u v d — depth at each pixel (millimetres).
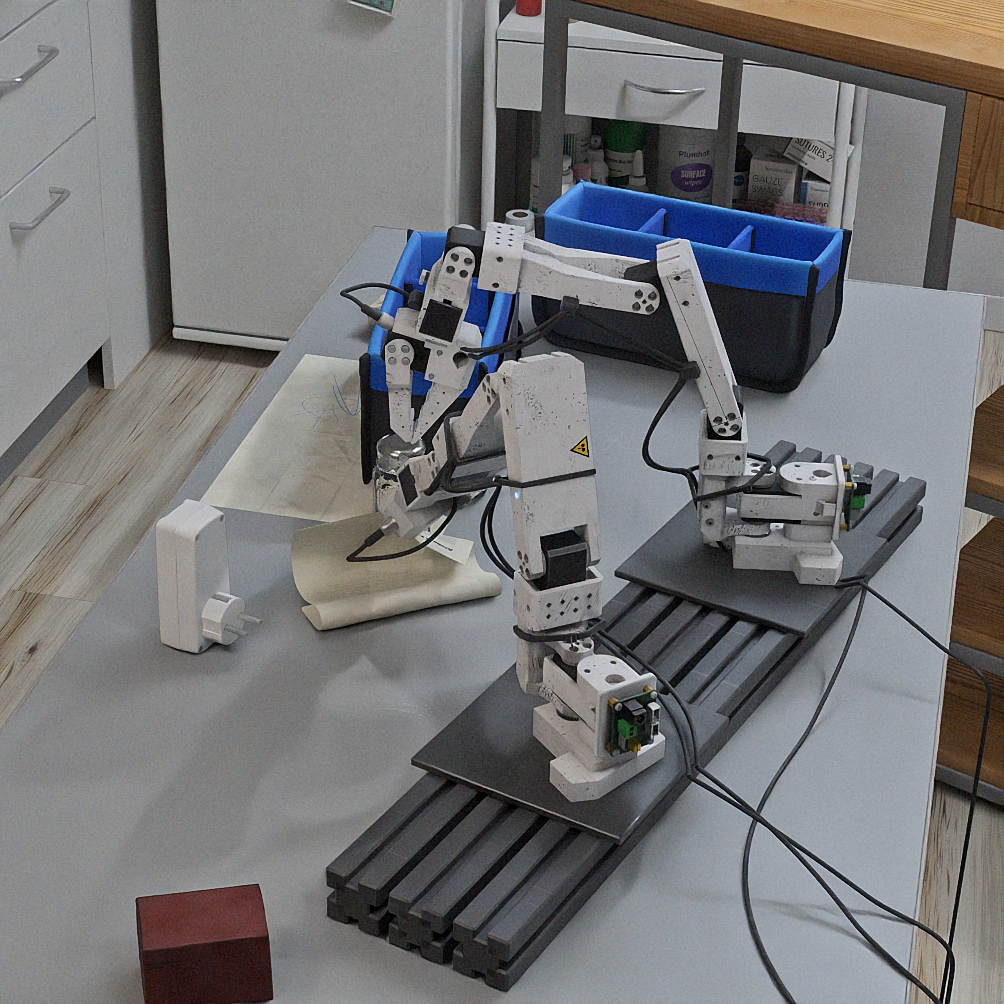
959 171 2570
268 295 3910
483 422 1489
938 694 1650
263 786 1534
